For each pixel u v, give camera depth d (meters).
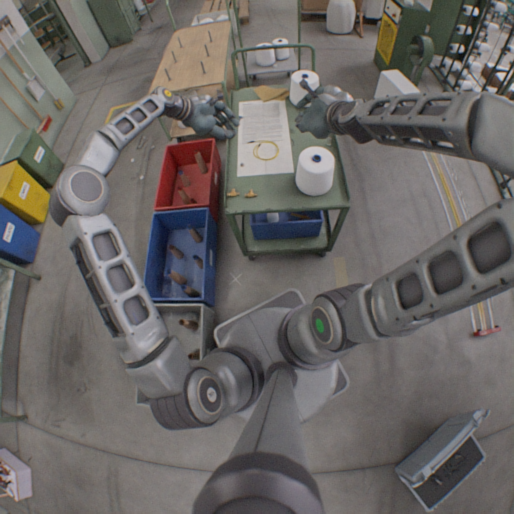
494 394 1.256
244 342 0.721
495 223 0.225
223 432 1.434
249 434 0.144
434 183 1.905
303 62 2.675
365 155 2.071
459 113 0.242
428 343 1.480
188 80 1.708
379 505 1.120
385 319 0.369
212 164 1.858
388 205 1.877
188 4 4.011
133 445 1.431
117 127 0.552
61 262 2.028
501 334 1.400
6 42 1.595
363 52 2.694
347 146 2.125
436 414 1.299
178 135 2.120
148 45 3.377
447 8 1.835
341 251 1.788
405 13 1.666
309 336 0.587
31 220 2.159
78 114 2.874
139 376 0.448
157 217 1.794
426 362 1.438
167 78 1.762
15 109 2.009
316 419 1.408
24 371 1.682
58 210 0.417
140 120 0.616
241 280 1.794
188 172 2.185
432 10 1.893
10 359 1.732
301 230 1.522
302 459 0.117
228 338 0.730
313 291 1.710
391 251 1.744
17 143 1.930
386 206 1.876
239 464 0.092
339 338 0.480
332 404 1.431
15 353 1.750
